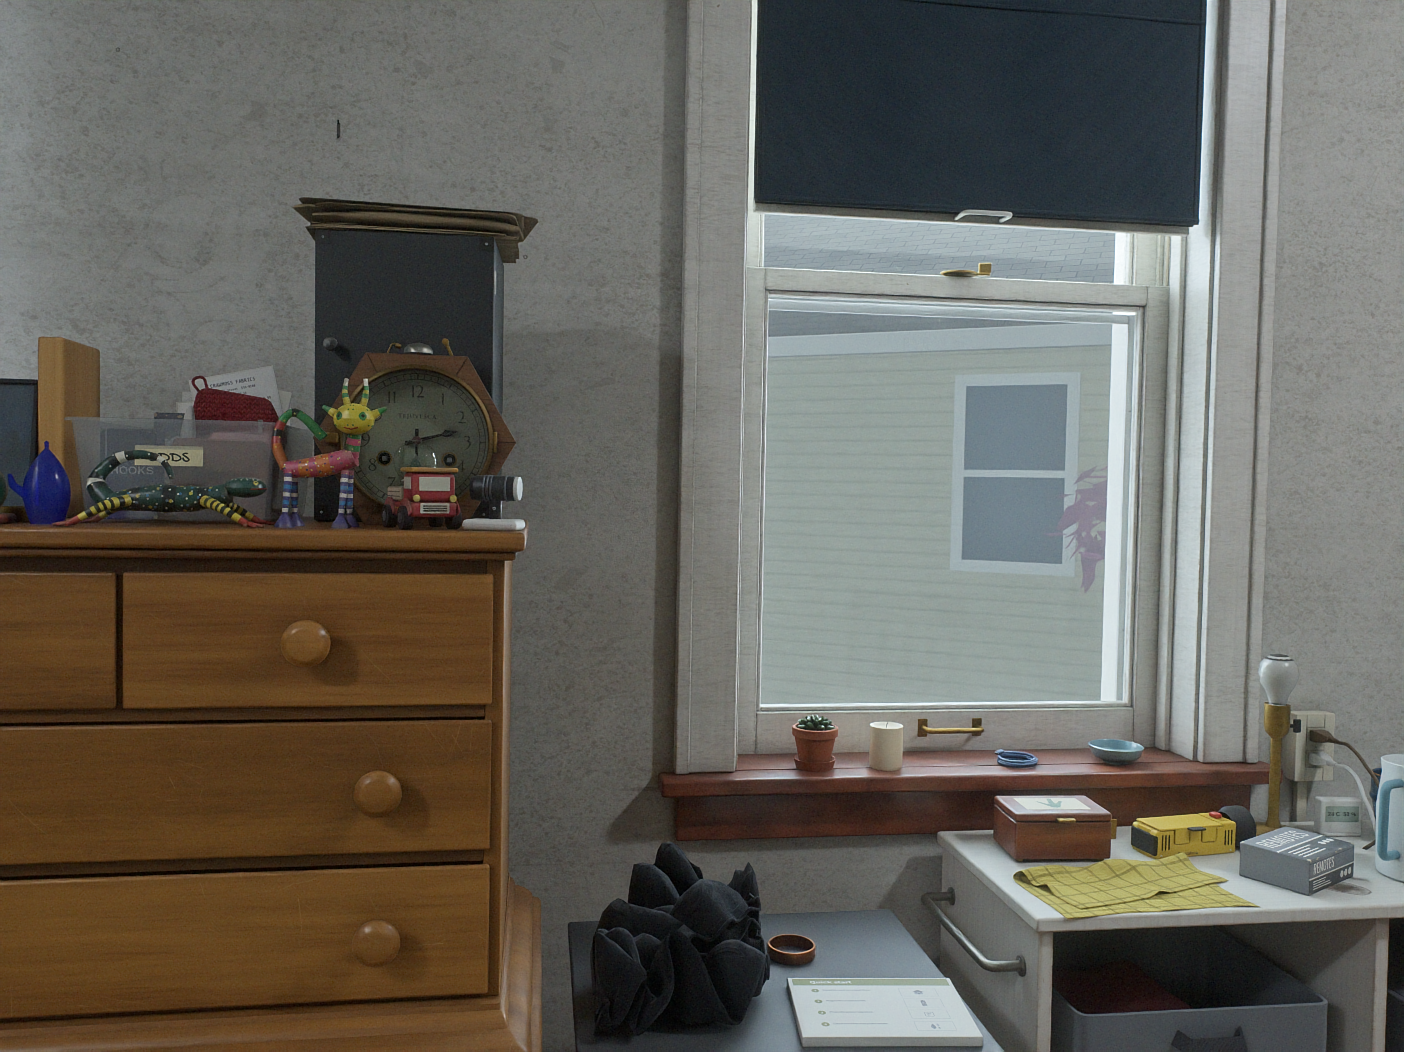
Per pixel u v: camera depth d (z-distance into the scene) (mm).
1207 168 1916
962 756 1934
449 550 1178
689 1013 1311
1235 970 1787
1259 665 1817
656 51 1752
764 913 1831
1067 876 1616
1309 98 1920
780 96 1797
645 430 1772
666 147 1760
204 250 1665
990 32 1845
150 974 1163
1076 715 2012
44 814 1142
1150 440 2013
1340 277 1941
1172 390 1989
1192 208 1909
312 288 1689
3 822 1136
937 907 1725
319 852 1184
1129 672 2033
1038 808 1710
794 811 1814
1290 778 1931
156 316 1658
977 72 1843
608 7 1739
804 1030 1301
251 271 1676
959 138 1843
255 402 1455
